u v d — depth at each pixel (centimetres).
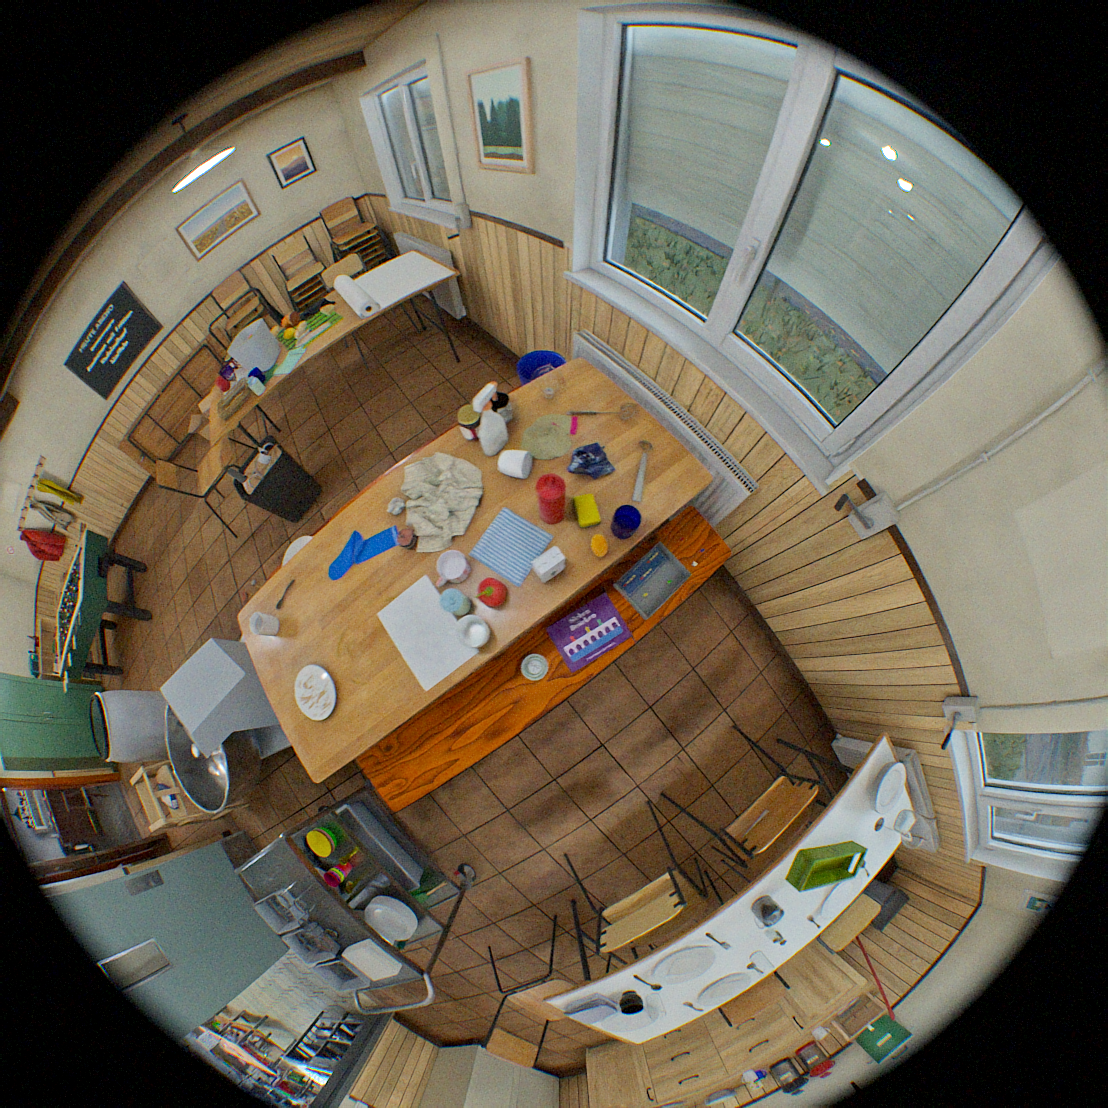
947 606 57.8
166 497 204.9
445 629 100.3
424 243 163.7
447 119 55.6
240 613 101.7
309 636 99.8
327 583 104.2
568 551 105.7
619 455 113.6
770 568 137.2
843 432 74.2
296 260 169.9
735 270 63.1
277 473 151.5
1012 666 33.9
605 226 88.8
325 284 163.1
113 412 117.0
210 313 150.2
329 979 48.9
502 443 112.3
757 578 150.3
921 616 69.6
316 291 200.3
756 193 40.3
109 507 167.1
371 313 139.3
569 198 76.1
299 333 136.3
